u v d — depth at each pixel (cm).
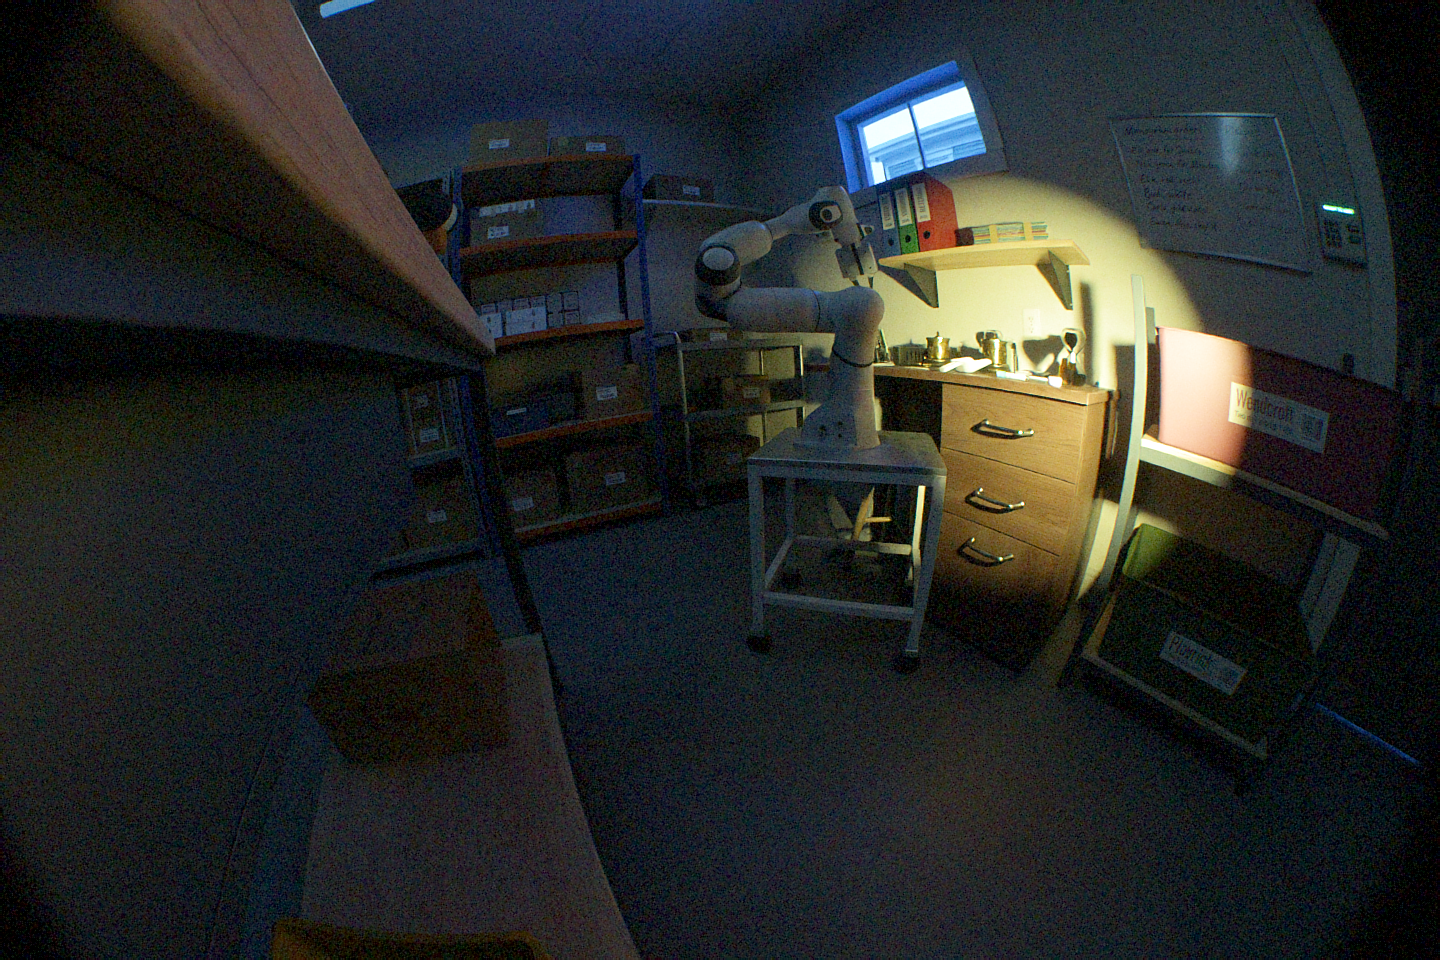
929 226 106.3
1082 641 65.9
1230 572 39.4
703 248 88.5
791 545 131.9
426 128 129.5
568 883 34.0
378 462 23.9
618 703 95.5
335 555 15.3
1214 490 47.6
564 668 108.6
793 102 158.1
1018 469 76.6
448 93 115.7
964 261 109.0
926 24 66.9
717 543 182.3
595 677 105.1
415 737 50.3
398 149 127.0
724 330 209.6
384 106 98.5
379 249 10.4
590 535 200.7
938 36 67.5
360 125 102.2
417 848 33.2
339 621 14.0
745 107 194.7
